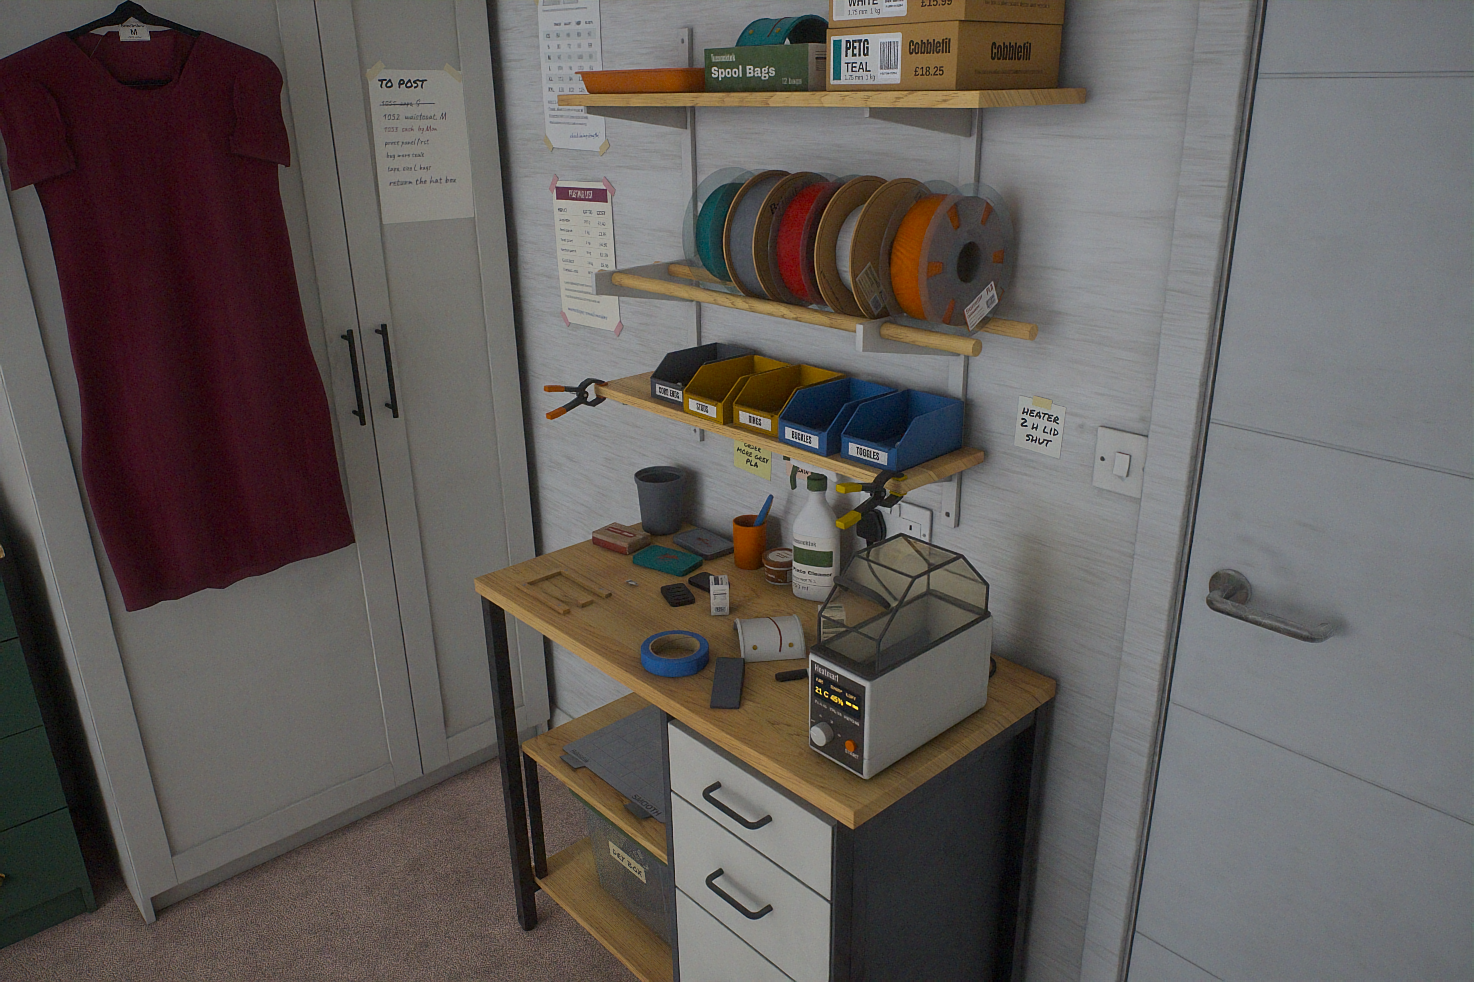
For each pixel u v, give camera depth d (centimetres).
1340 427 121.3
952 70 121.2
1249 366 127.3
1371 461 119.8
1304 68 114.8
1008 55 126.2
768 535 201.7
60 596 196.1
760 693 156.1
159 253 185.9
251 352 200.3
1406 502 118.1
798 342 182.9
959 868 160.1
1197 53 120.8
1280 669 133.8
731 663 158.9
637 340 217.1
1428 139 108.0
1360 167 113.2
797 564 182.4
